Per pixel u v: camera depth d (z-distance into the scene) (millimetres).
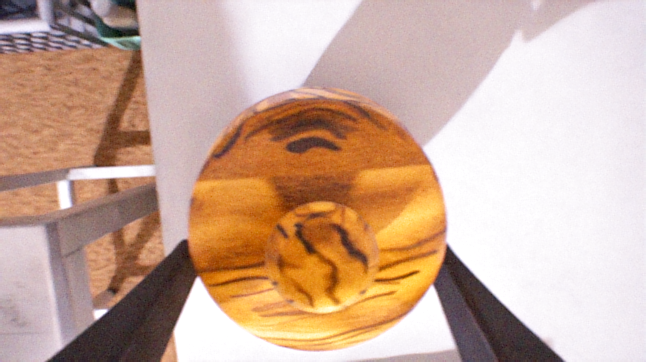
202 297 218
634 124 215
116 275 959
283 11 199
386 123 81
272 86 204
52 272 225
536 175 217
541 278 226
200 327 220
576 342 233
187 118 204
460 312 87
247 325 85
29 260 221
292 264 62
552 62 208
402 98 207
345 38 202
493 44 206
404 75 206
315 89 98
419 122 210
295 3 198
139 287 86
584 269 226
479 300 84
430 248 84
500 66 207
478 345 76
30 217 249
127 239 947
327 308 64
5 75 881
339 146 78
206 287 85
